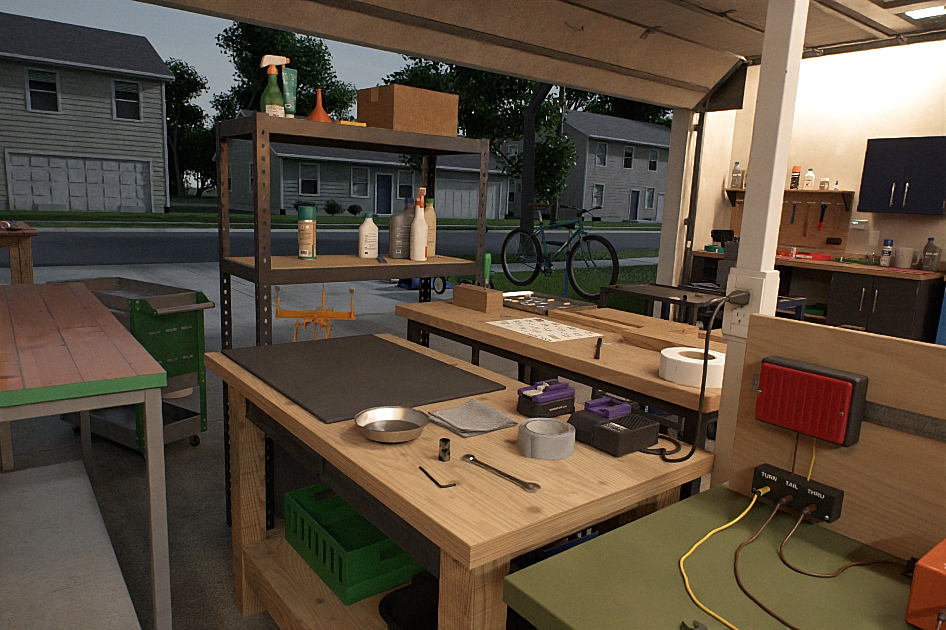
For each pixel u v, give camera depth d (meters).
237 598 1.972
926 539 0.885
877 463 0.926
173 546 2.309
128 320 2.849
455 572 1.021
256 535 1.920
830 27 4.116
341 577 1.758
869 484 0.937
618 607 0.776
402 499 1.035
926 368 0.869
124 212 26.891
